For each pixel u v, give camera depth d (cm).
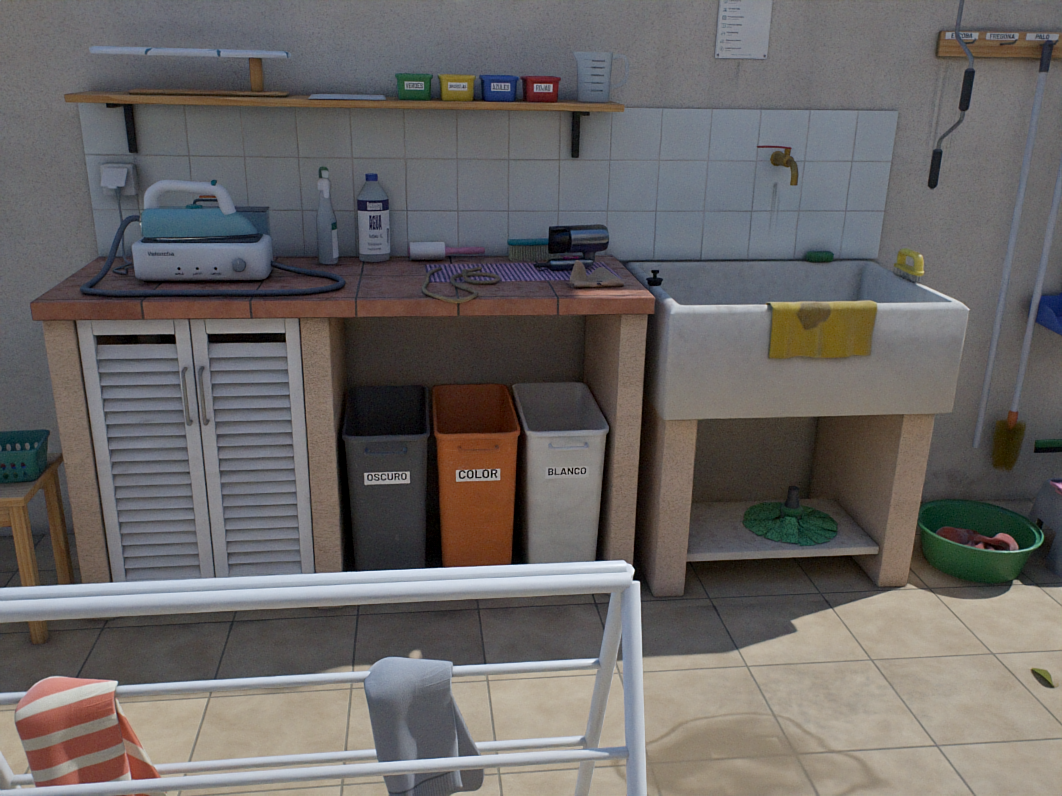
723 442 327.1
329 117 277.0
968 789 209.6
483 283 257.6
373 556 270.8
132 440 250.0
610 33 279.4
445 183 287.0
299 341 245.4
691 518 300.0
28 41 262.5
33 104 267.7
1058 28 294.5
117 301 233.3
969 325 323.6
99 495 252.9
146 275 249.9
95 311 233.0
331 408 251.2
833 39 287.5
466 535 272.0
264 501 259.2
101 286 247.2
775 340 251.4
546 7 275.0
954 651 257.9
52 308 231.6
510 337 305.9
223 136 275.3
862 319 252.9
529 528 275.6
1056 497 301.8
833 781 210.7
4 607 81.6
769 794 206.4
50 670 242.5
